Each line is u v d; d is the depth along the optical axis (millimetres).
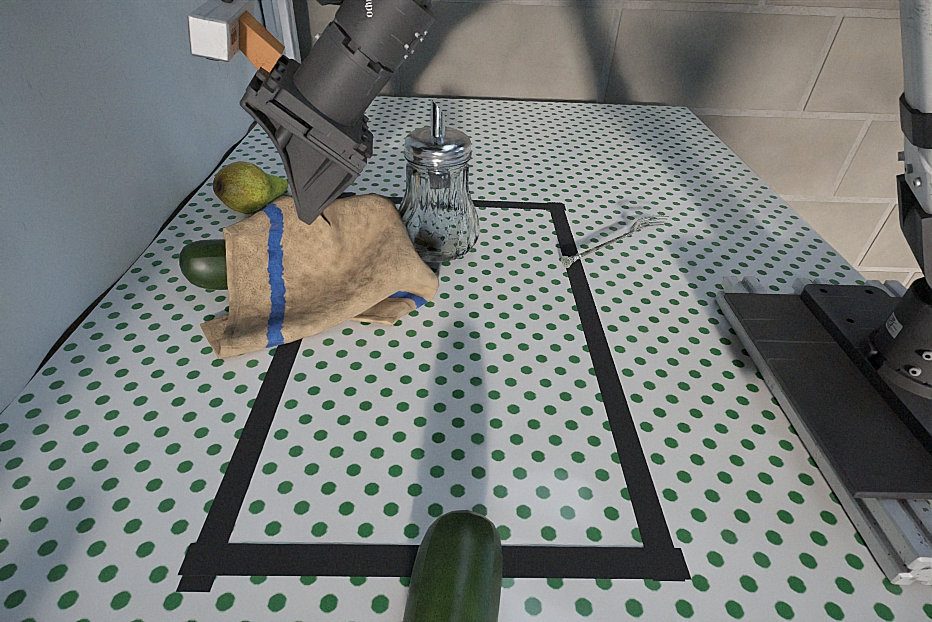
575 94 1077
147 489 334
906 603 295
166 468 347
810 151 1154
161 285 502
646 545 316
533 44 1019
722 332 475
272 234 475
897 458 328
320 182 451
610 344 457
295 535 314
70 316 453
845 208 1240
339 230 491
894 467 323
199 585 290
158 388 401
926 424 338
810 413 355
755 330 422
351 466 352
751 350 447
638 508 335
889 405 363
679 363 442
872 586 302
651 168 759
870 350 381
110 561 298
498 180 711
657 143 838
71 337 442
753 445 377
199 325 459
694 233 615
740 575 304
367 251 499
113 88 498
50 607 279
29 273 407
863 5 979
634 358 444
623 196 685
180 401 391
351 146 407
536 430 381
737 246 595
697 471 359
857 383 379
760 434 385
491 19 992
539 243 586
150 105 563
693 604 291
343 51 375
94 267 477
